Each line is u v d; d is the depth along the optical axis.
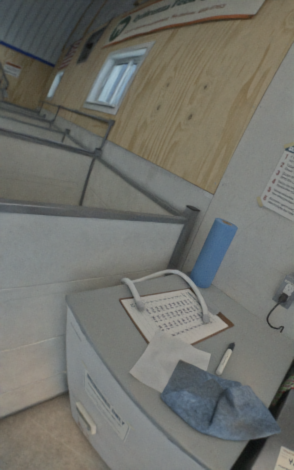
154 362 0.405
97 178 1.404
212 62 1.014
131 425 0.329
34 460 0.346
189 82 1.081
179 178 1.071
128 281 0.606
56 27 2.968
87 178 1.470
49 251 0.475
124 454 0.373
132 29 1.512
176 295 0.694
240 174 0.916
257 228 0.876
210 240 0.792
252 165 0.892
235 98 0.938
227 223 0.839
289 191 0.816
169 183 1.103
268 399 0.438
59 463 0.396
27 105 3.596
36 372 0.525
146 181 1.193
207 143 0.999
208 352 0.520
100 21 2.204
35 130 1.591
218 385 0.419
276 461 0.265
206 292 0.813
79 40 2.639
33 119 2.115
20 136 0.881
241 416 0.348
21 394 0.467
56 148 1.148
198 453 0.252
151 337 0.471
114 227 0.650
